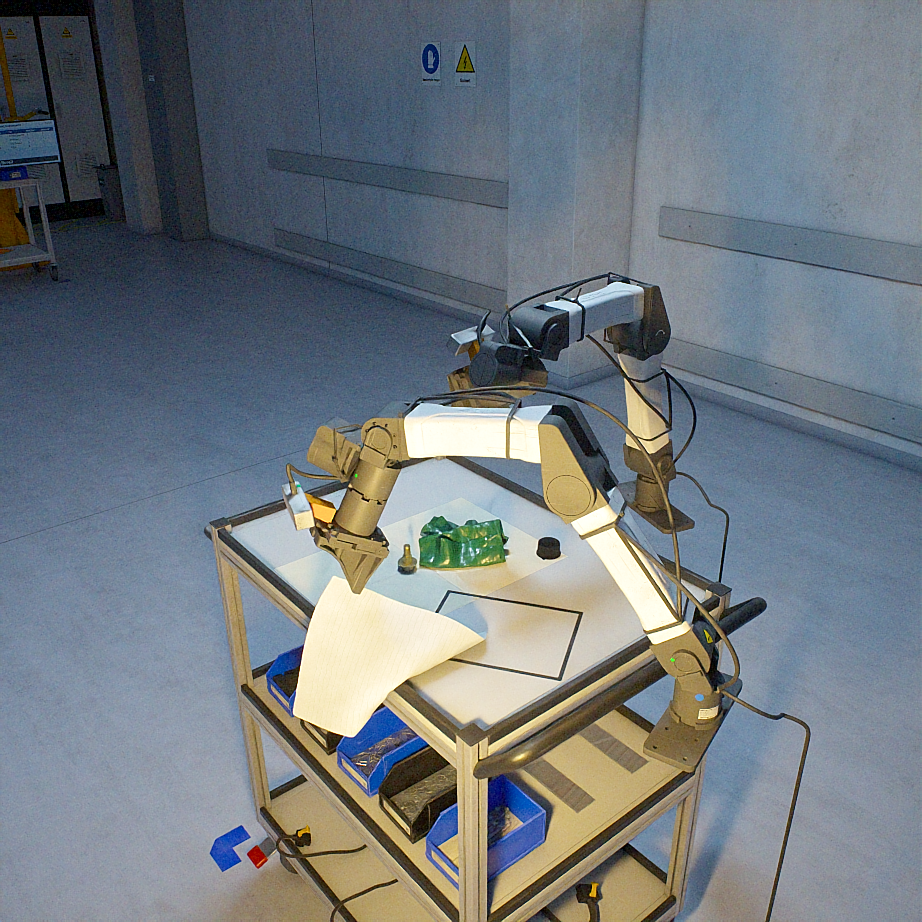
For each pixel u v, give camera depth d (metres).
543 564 1.533
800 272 4.075
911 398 3.825
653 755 1.107
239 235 8.508
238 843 2.096
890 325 3.809
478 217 5.729
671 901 1.690
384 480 1.174
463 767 1.142
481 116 5.444
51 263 7.370
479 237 5.776
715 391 4.640
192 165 8.689
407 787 1.528
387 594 1.454
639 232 4.744
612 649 1.314
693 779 1.563
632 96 4.462
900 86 3.496
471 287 5.951
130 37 8.526
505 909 1.298
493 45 5.195
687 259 4.550
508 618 1.389
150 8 8.014
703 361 4.626
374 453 1.131
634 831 1.486
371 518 1.191
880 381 3.916
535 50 4.364
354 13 6.148
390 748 1.624
